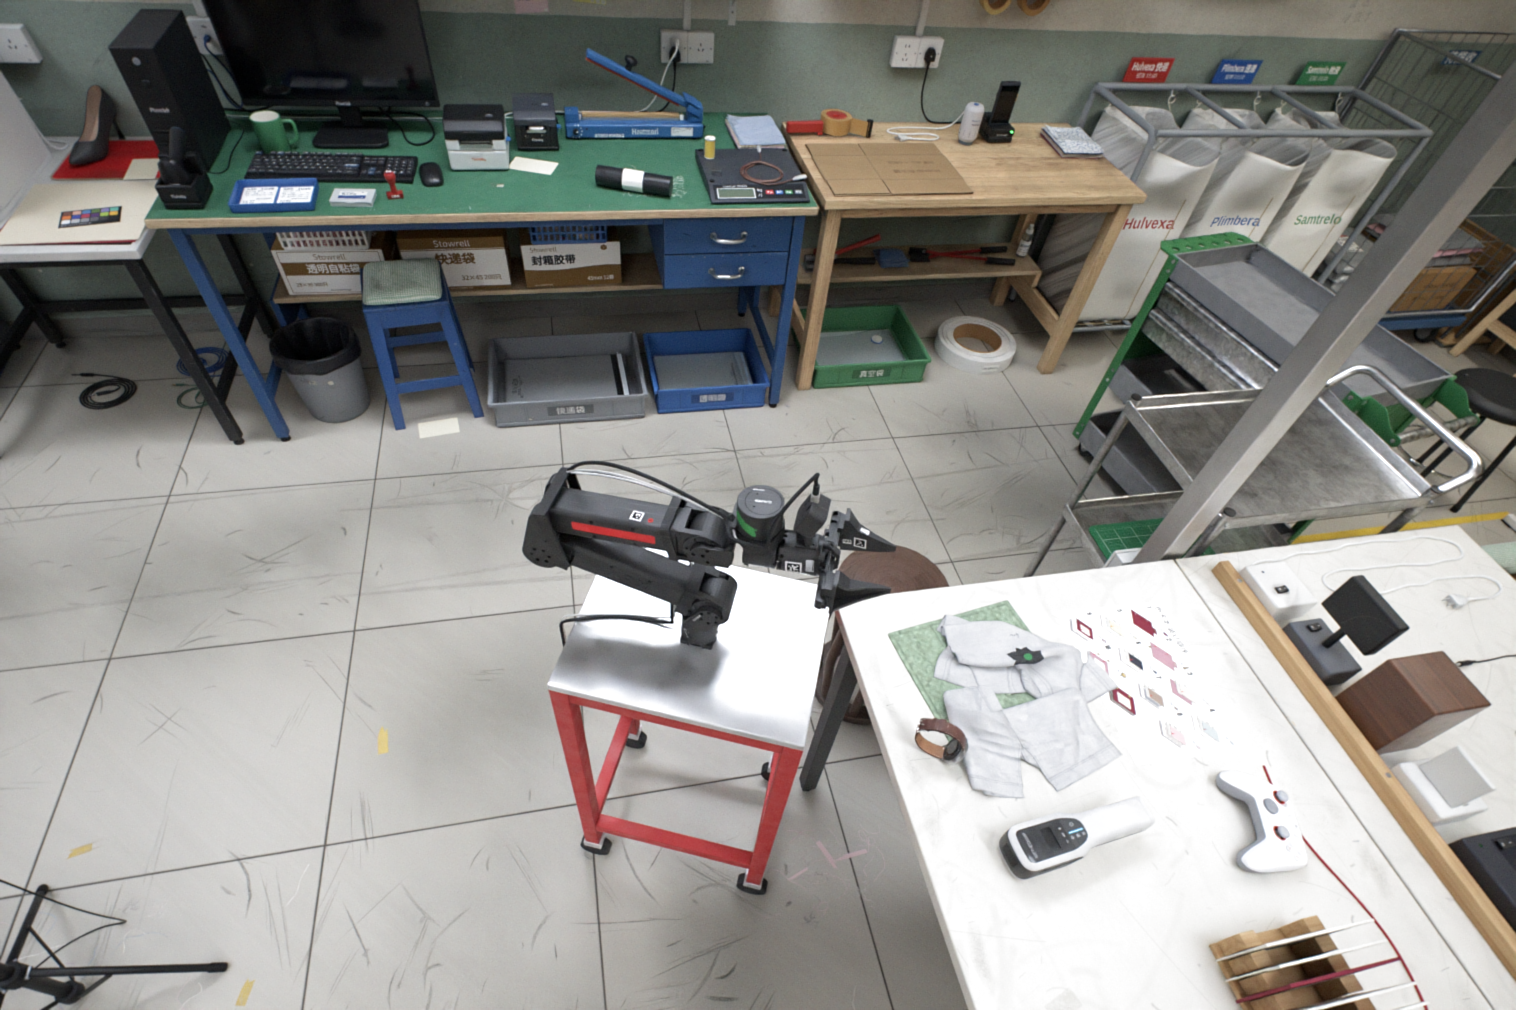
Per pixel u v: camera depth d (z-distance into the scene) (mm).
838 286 3271
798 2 2422
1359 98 2973
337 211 2004
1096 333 3363
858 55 2578
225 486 2391
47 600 2080
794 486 2598
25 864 1659
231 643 2042
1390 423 2021
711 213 2189
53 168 2180
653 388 2708
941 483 2666
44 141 2275
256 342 2852
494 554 2307
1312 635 1318
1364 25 2849
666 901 1719
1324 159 2801
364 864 1716
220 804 1774
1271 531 1957
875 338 3149
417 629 2119
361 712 1949
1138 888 1065
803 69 2577
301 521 2327
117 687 1938
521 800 1837
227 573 2184
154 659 1996
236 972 1564
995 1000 961
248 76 2111
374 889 1685
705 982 1622
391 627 2116
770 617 1266
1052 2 2572
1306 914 1061
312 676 2001
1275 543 1948
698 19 2403
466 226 2111
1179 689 1283
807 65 2570
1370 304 1045
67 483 2347
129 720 1885
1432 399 1989
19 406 2541
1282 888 1082
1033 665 1280
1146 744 1211
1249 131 2596
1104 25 2663
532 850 1765
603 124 2376
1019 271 3057
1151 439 1623
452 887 1701
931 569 1822
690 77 2527
